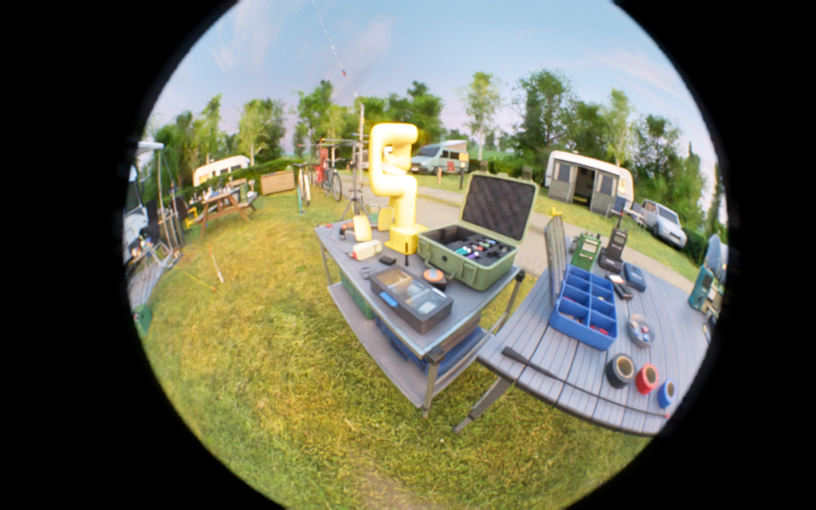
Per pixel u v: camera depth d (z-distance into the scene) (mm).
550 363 178
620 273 370
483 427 502
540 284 349
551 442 331
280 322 940
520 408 561
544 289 332
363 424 502
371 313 870
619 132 7580
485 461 337
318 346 849
